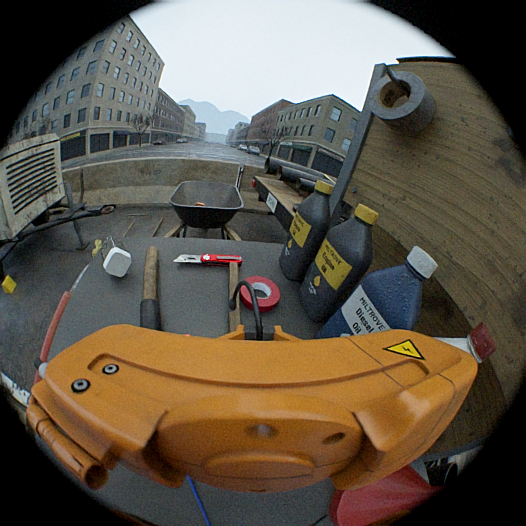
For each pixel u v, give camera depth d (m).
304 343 0.081
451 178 0.127
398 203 0.240
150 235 1.785
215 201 1.841
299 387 0.050
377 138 0.250
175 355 0.063
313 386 0.050
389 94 0.147
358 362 0.058
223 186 1.880
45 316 0.595
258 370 0.058
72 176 1.494
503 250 0.059
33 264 0.779
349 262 0.236
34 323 0.481
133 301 0.253
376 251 0.476
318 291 0.302
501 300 0.060
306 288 0.341
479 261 0.101
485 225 0.086
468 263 0.120
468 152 0.079
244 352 0.072
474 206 0.099
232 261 0.383
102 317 0.205
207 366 0.058
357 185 0.336
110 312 0.218
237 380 0.051
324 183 0.290
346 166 0.350
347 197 0.372
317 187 0.303
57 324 0.154
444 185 0.143
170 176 2.295
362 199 0.327
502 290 0.060
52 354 0.107
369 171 0.295
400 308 0.145
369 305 0.183
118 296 0.247
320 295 0.297
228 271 0.380
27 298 0.537
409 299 0.139
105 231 1.618
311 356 0.068
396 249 0.402
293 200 1.500
